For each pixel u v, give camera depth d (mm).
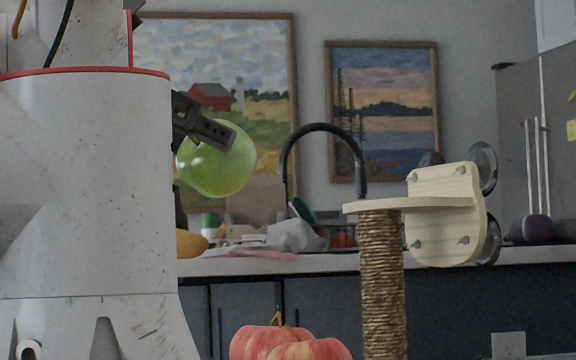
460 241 2275
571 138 5546
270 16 6221
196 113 1284
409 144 6369
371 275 2252
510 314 2774
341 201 6269
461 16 6503
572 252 2752
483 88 6504
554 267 2809
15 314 877
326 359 1108
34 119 878
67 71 876
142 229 886
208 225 4458
